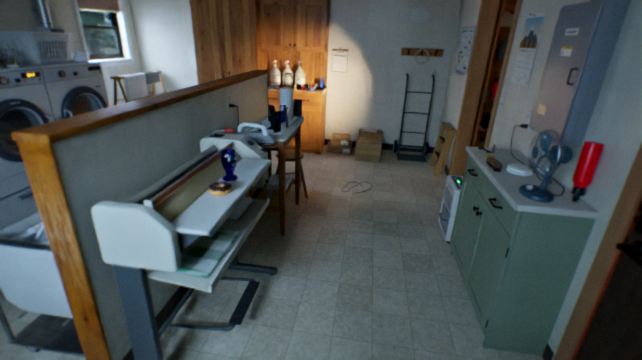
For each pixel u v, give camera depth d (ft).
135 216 4.028
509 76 8.539
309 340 6.189
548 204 5.094
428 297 7.322
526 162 6.871
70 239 4.260
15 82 8.876
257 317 6.656
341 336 6.294
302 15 14.413
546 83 6.054
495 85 14.471
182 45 16.719
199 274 4.683
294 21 14.523
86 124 4.234
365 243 9.179
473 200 7.283
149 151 5.576
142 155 5.409
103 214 4.094
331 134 17.199
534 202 5.143
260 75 10.703
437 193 12.338
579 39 5.192
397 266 8.291
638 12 4.510
